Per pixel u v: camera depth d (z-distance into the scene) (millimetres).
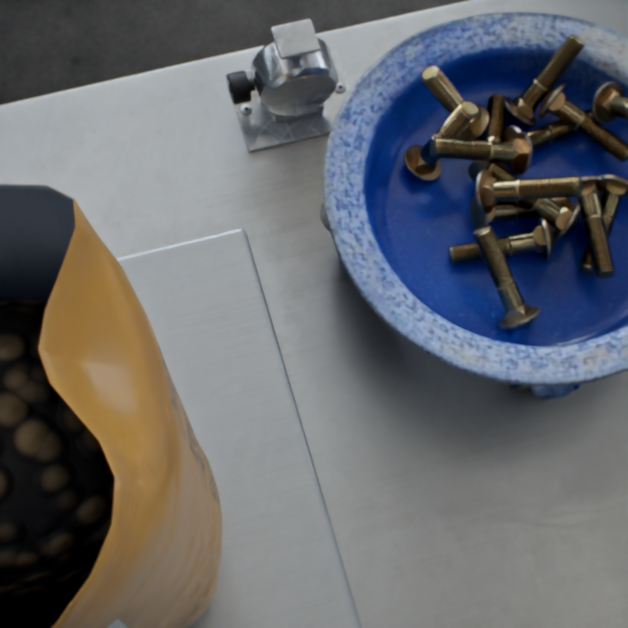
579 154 755
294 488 649
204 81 837
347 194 701
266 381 669
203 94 833
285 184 811
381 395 763
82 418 356
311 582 632
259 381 669
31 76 1812
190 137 821
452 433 756
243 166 815
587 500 744
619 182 726
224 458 654
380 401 762
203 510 494
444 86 717
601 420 762
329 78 790
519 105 744
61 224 405
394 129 749
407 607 718
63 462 393
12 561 402
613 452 755
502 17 748
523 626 716
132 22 1849
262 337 678
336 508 737
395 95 729
